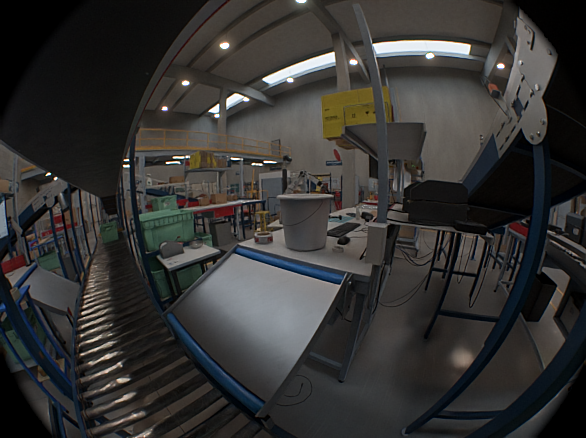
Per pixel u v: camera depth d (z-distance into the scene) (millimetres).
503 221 934
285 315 577
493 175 496
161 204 2625
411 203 601
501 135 285
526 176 334
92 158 636
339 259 809
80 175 829
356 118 1427
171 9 87
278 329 536
